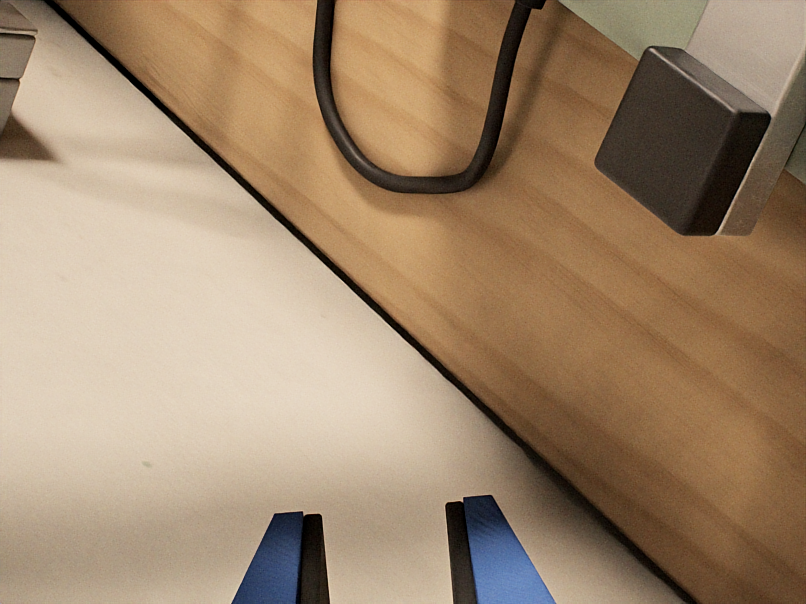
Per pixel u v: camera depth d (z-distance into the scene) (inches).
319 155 37.29
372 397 33.91
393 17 36.22
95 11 41.45
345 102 36.91
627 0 30.18
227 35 38.94
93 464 29.33
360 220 36.60
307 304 35.80
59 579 26.85
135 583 27.38
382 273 36.22
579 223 33.47
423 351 35.93
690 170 27.61
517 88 34.38
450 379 35.43
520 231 34.25
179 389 31.89
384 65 36.33
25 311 32.14
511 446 34.26
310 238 37.40
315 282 36.61
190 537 28.71
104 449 29.75
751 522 31.21
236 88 38.74
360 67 36.70
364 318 36.15
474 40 35.01
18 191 35.35
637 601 31.65
